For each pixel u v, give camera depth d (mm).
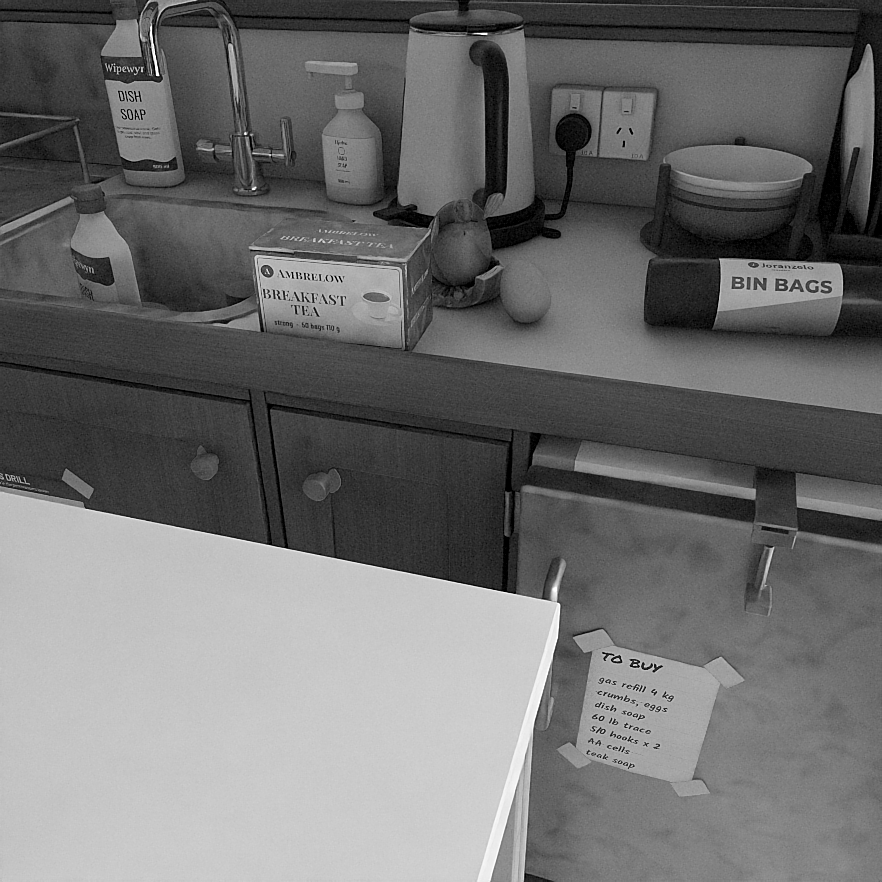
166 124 1126
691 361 721
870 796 731
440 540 803
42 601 545
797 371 704
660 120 1009
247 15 1083
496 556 788
